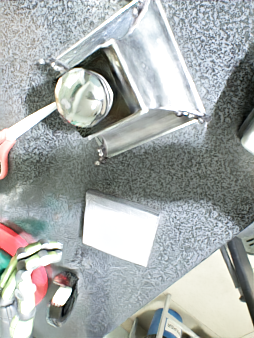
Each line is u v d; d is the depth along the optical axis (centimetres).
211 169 29.9
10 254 48.7
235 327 162.7
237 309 156.3
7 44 32.6
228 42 24.4
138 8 23.3
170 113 26.2
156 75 24.8
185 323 176.9
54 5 28.6
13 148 39.4
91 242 40.0
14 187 42.8
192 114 25.6
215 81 26.1
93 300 47.9
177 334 161.7
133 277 41.7
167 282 39.5
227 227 32.2
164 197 33.6
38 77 32.9
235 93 25.9
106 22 27.1
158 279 39.9
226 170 29.4
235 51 24.5
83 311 50.4
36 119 34.8
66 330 55.5
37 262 31.0
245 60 24.5
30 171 40.1
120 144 30.7
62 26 29.2
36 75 32.9
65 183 38.6
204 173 30.4
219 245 33.7
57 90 19.5
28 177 40.8
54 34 29.9
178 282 163.9
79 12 28.0
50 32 30.0
